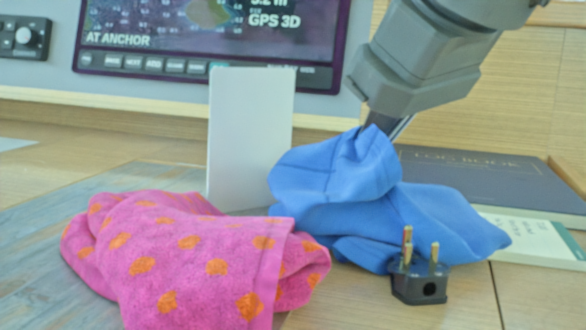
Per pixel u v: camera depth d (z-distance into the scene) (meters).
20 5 0.861
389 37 0.387
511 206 0.559
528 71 0.825
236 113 0.514
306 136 0.844
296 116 0.750
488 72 0.838
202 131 0.883
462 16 0.353
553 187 0.647
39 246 0.424
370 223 0.433
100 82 0.822
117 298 0.315
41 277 0.373
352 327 0.340
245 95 0.516
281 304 0.338
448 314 0.364
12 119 0.963
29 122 0.946
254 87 0.520
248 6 0.767
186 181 0.629
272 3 0.760
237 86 0.509
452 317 0.360
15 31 0.841
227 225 0.346
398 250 0.418
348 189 0.428
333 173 0.477
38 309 0.332
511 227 0.519
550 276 0.436
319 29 0.744
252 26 0.764
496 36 0.410
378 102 0.388
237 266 0.306
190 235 0.331
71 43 0.837
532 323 0.359
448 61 0.387
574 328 0.356
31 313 0.327
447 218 0.473
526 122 0.838
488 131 0.854
